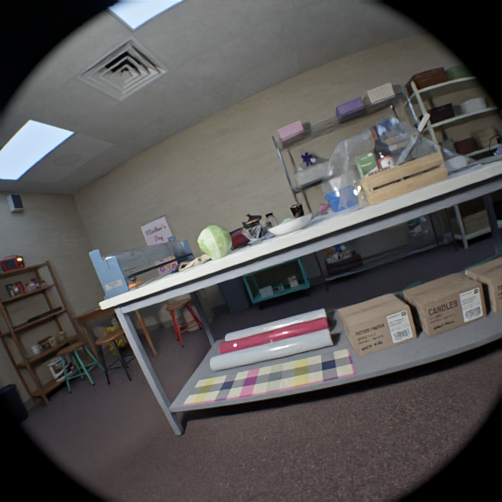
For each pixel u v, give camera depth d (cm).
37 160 259.1
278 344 145.2
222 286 335.2
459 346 96.5
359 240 317.0
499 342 108.5
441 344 103.1
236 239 136.5
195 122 331.2
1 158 217.9
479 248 234.5
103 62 180.9
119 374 262.9
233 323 301.6
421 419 91.4
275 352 143.9
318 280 336.3
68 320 324.5
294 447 103.5
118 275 126.0
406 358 104.7
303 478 86.8
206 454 115.6
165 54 191.4
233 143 329.0
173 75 222.3
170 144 347.1
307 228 103.9
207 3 152.8
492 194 271.7
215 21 173.8
